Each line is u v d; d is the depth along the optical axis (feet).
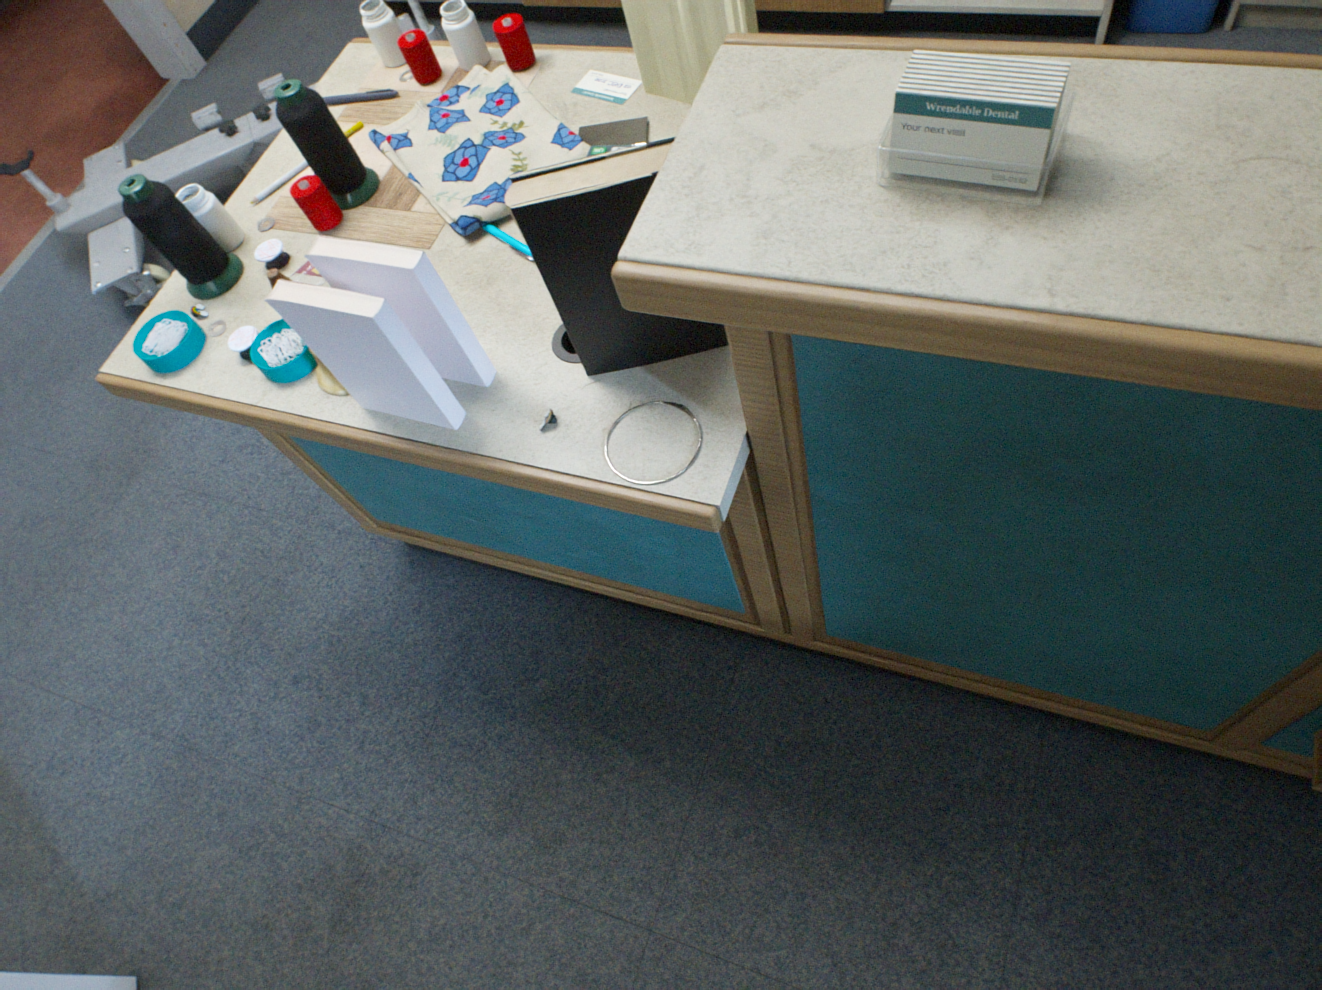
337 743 5.258
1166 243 1.596
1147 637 3.210
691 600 4.634
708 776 4.745
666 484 2.846
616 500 2.886
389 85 4.279
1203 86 1.768
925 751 4.595
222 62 9.458
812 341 2.336
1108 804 4.309
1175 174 1.670
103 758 5.514
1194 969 3.912
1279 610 2.742
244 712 5.483
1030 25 7.106
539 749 5.000
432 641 5.476
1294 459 2.114
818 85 1.995
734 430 2.899
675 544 3.968
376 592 5.734
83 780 5.464
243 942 4.780
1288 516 2.315
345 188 3.801
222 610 5.899
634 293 1.859
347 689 5.424
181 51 9.199
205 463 6.593
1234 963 3.893
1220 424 2.094
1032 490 2.612
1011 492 2.660
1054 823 4.313
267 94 7.646
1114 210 1.656
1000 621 3.520
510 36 3.958
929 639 3.951
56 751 5.605
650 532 3.941
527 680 5.223
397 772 5.095
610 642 5.242
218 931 4.836
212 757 5.371
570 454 2.979
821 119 1.937
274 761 5.279
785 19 7.774
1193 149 1.692
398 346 2.731
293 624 5.735
